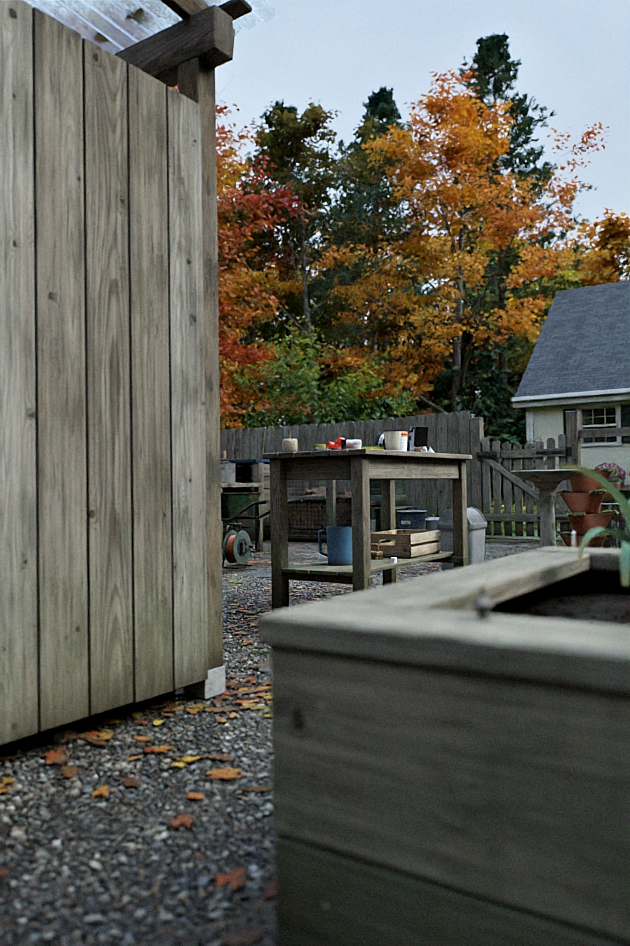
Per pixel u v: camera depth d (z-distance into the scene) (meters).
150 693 2.143
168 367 2.232
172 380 2.246
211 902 1.202
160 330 2.209
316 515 8.780
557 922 0.735
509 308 30.354
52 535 1.890
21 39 1.851
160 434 2.199
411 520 8.168
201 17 2.386
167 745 1.951
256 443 10.759
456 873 0.787
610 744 0.701
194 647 2.294
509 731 0.756
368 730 0.848
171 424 2.240
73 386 1.953
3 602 1.775
